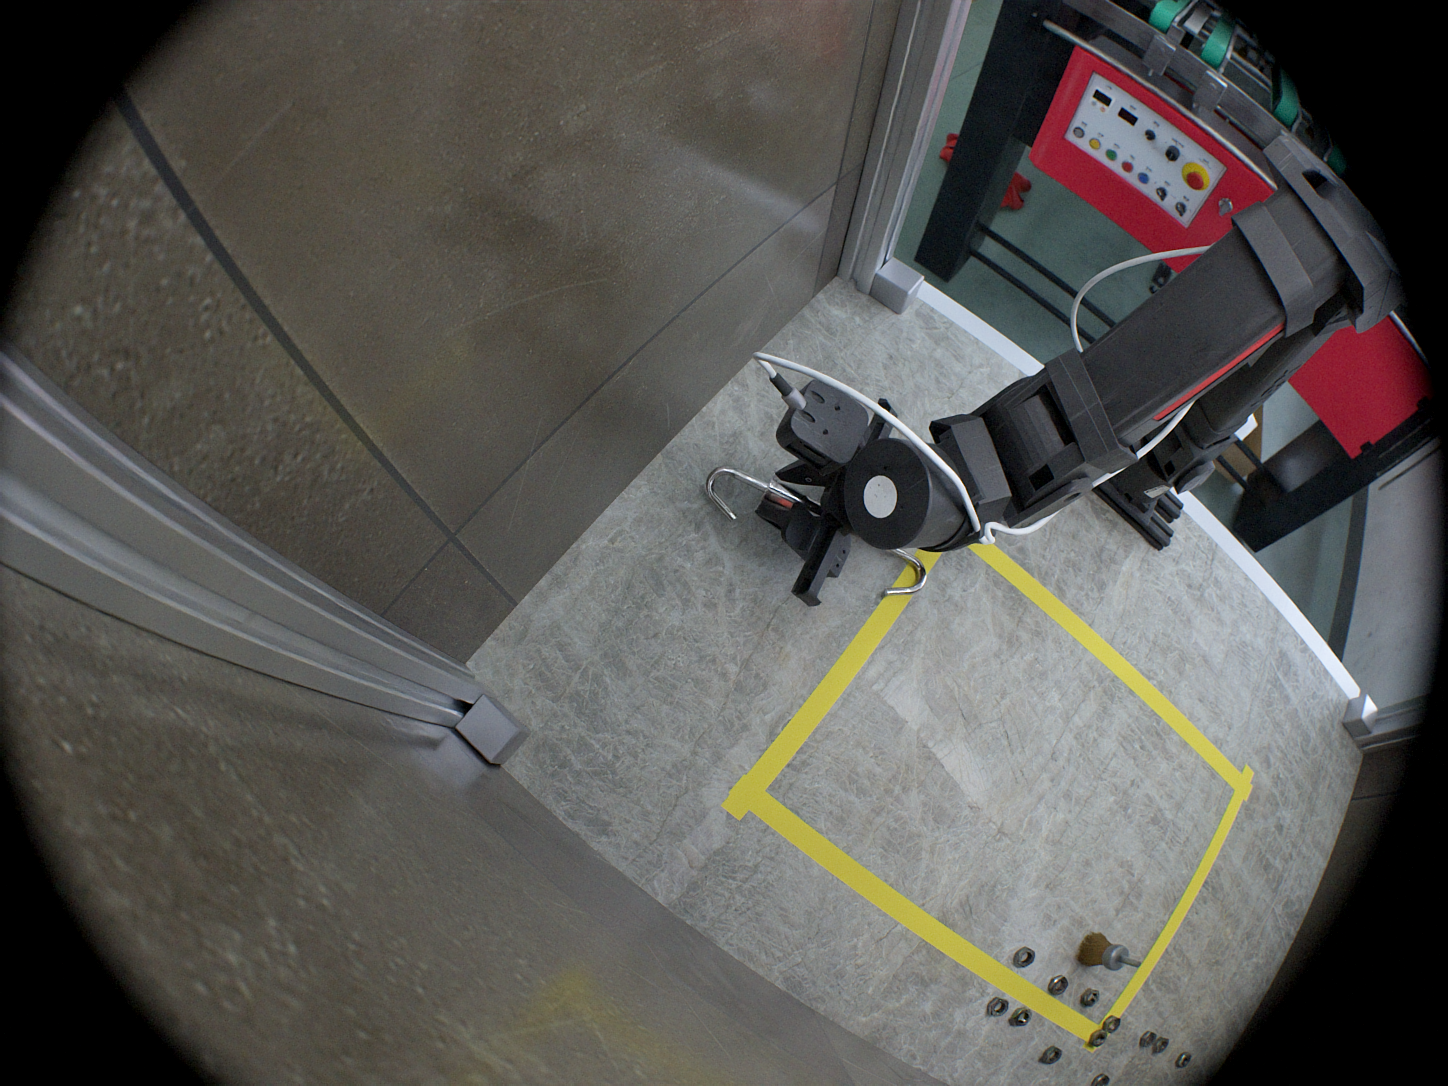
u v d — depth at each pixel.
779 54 0.305
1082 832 0.468
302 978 0.098
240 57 0.106
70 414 0.116
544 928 0.244
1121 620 0.534
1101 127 0.988
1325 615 1.438
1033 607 0.538
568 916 0.281
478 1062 0.118
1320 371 0.919
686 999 0.275
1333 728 0.484
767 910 0.453
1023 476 0.352
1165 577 0.549
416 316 0.245
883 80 0.421
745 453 0.583
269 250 0.164
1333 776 0.463
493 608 0.497
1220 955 0.408
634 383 0.455
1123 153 0.997
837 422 0.416
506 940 0.204
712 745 0.498
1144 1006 0.399
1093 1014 0.403
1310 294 0.193
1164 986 0.404
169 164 0.111
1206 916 0.426
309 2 0.110
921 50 0.382
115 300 0.121
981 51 2.396
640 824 0.476
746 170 0.374
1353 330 0.782
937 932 0.443
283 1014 0.082
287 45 0.116
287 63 0.121
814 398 0.416
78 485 0.111
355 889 0.154
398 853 0.202
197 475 0.190
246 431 0.201
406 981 0.131
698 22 0.241
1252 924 0.415
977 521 0.363
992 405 0.365
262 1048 0.069
